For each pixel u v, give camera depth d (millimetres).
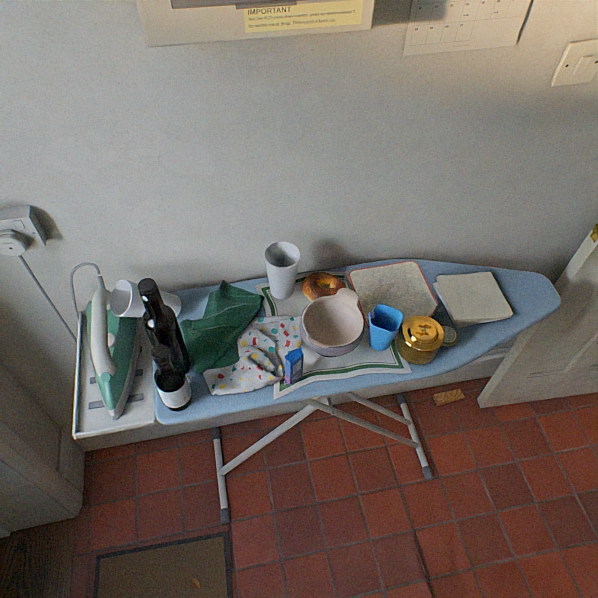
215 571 1678
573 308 1512
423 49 919
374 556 1722
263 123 978
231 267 1287
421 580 1684
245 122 968
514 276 1308
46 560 1688
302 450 1927
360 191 1171
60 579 1658
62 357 1444
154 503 1803
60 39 791
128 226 1112
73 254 1144
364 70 935
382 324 1164
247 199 1119
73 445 1794
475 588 1676
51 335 1356
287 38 859
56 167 962
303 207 1173
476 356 1169
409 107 1018
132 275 1237
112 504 1797
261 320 1189
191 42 745
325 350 1084
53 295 1236
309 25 760
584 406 2067
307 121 994
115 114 903
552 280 1664
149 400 1108
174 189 1058
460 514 1809
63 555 1697
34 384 1523
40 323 1308
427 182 1193
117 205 1061
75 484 1754
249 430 1968
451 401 2058
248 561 1703
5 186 973
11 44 785
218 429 1940
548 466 1919
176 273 1263
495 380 1885
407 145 1093
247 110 949
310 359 1147
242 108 944
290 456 1913
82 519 1767
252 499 1819
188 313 1213
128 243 1151
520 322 1224
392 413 1860
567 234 1477
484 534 1772
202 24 729
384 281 1281
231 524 1769
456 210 1293
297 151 1045
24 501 1558
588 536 1781
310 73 917
